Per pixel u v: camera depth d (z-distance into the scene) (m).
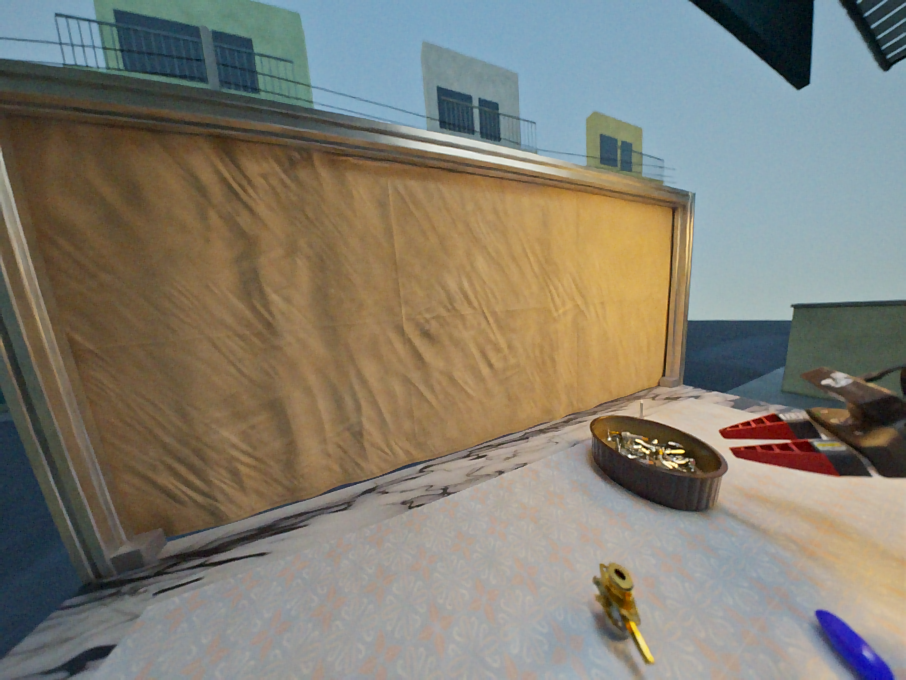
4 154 0.240
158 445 0.335
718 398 0.655
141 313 0.312
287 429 0.392
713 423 0.531
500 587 0.254
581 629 0.213
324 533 0.342
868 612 0.194
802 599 0.211
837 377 0.256
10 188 0.243
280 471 0.398
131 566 0.302
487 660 0.199
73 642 0.226
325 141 0.349
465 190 0.463
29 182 0.260
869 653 0.159
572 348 0.626
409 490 0.416
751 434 0.323
